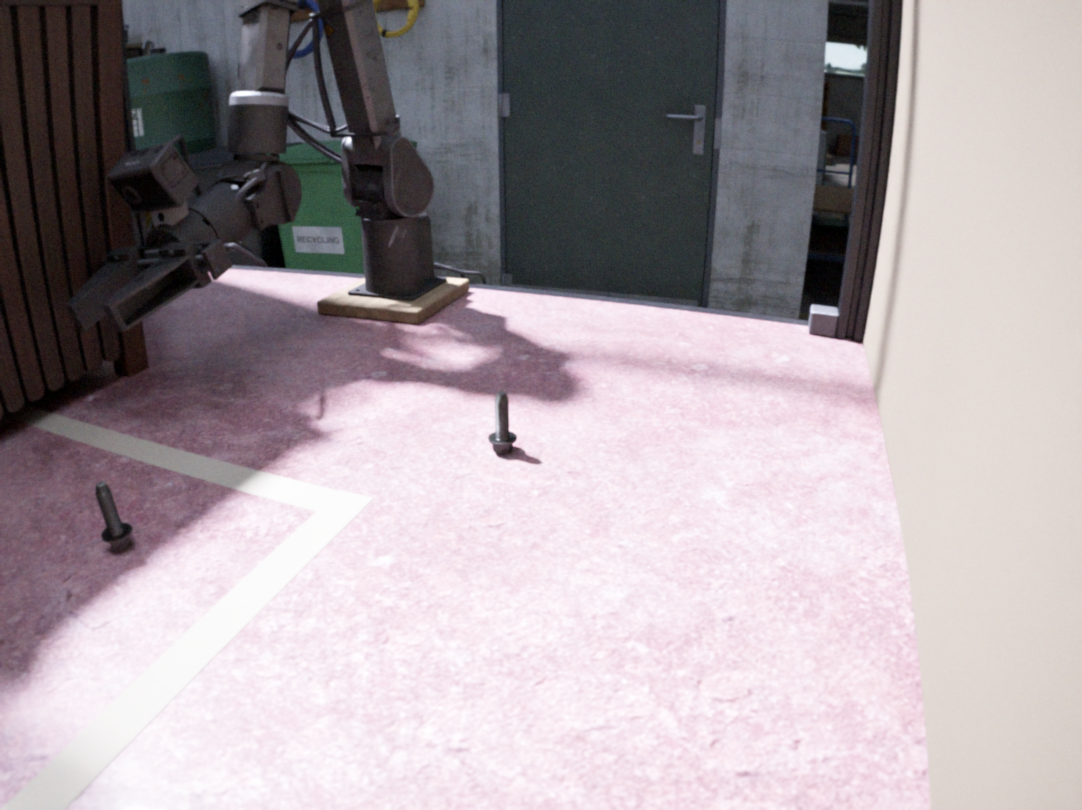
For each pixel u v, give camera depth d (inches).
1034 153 9.19
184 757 10.29
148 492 17.79
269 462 19.34
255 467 19.09
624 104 107.61
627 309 31.46
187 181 20.82
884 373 21.77
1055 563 7.14
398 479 18.57
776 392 23.38
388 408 22.46
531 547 15.90
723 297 116.33
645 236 116.01
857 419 21.49
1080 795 5.25
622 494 17.86
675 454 19.67
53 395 23.63
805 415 21.79
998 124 11.07
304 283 36.14
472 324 29.72
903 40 21.71
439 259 129.27
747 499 17.53
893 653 12.36
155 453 19.72
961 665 9.68
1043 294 8.70
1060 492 7.37
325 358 26.43
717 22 97.68
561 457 19.59
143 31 126.25
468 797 10.00
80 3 18.68
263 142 23.93
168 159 19.94
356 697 11.83
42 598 13.57
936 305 15.53
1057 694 6.26
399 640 13.18
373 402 22.87
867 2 417.63
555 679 12.29
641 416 21.83
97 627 12.95
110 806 9.15
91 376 25.24
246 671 12.24
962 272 13.37
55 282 21.01
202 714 11.20
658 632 13.34
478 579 14.89
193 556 15.36
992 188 11.46
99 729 10.54
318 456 19.67
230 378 24.81
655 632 13.34
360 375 24.91
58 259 20.92
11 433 20.80
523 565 15.32
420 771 10.43
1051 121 8.45
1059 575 6.95
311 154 101.74
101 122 21.05
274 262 117.42
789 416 21.74
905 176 20.95
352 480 18.52
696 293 117.50
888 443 19.48
